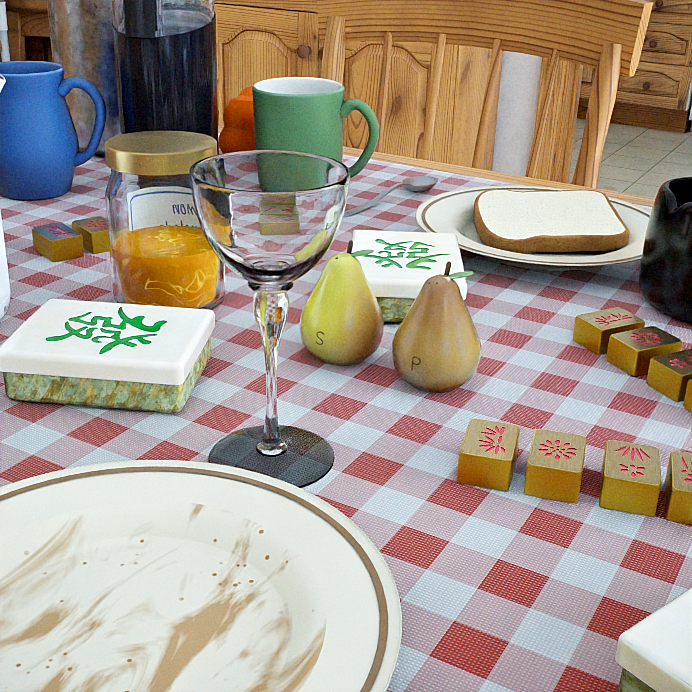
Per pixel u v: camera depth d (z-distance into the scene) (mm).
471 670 352
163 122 827
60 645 349
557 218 763
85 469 429
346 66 2548
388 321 626
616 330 594
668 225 629
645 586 398
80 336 526
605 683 348
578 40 1129
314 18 2532
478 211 780
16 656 343
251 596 376
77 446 484
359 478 465
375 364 577
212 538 403
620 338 578
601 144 1129
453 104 2441
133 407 512
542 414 527
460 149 2543
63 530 400
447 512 441
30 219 804
